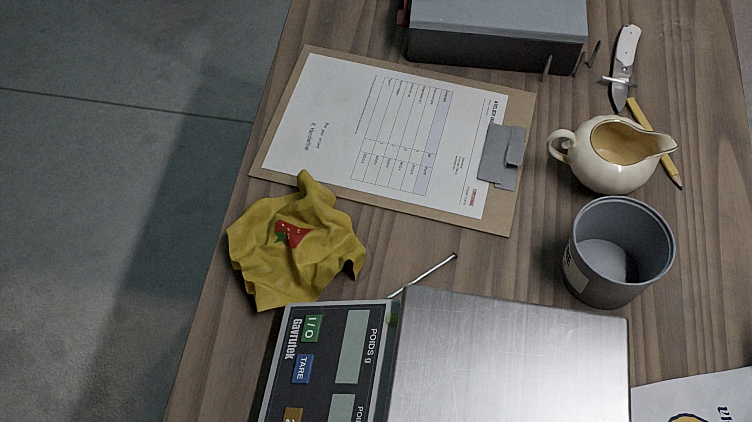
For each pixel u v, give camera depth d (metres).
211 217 1.900
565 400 0.625
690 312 0.791
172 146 2.017
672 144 0.822
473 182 0.870
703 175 0.886
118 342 1.716
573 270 0.764
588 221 0.794
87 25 2.252
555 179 0.879
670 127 0.924
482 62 0.959
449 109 0.928
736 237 0.841
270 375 0.710
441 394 0.626
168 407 0.727
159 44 2.216
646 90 0.956
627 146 0.879
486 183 0.870
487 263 0.818
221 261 0.813
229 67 2.173
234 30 2.252
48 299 1.770
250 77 2.154
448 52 0.949
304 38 0.993
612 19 1.023
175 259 1.834
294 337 0.722
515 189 0.867
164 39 2.227
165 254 1.841
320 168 0.877
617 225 0.804
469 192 0.863
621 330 0.660
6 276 1.800
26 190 1.933
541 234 0.839
